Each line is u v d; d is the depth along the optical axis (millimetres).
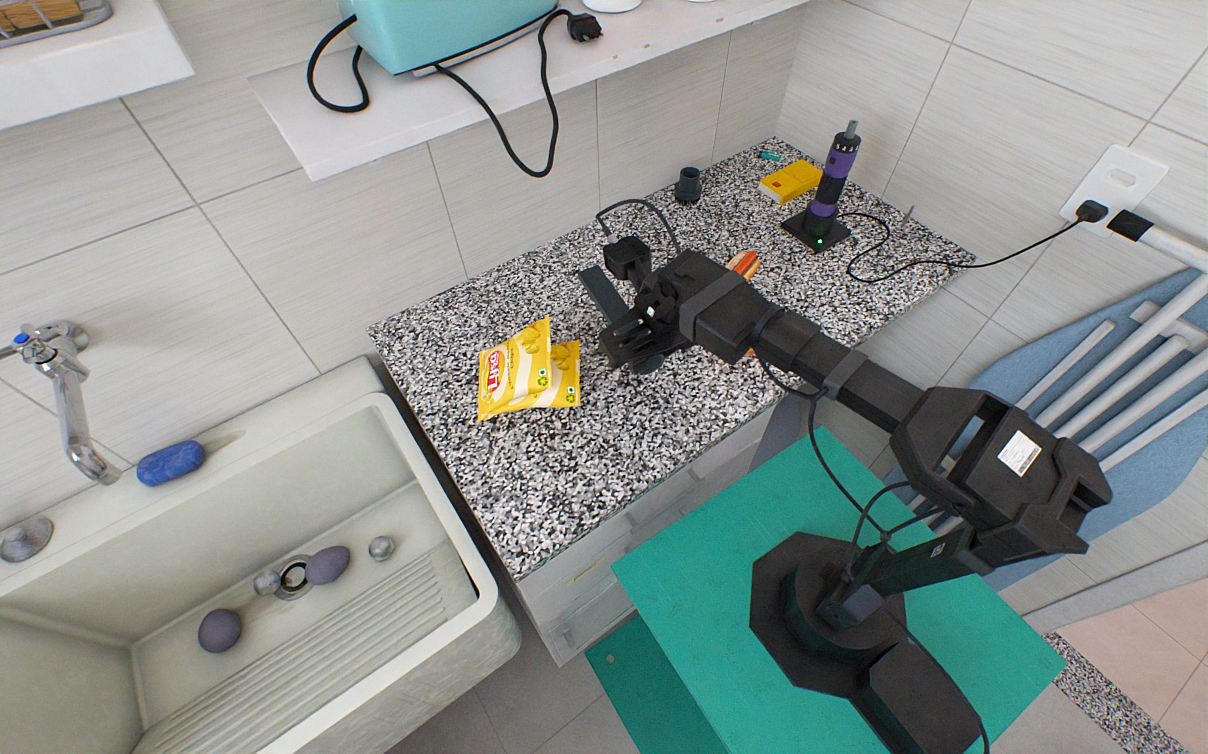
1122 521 973
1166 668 1408
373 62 644
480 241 983
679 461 792
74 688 803
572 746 1336
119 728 839
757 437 1028
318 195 763
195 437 891
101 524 806
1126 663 1417
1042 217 913
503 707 1387
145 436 849
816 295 981
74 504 825
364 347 987
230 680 899
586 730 1354
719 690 706
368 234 846
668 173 1159
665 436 817
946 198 1029
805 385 1645
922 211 1080
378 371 1045
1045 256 937
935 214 1061
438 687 810
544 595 894
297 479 934
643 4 726
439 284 993
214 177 675
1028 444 409
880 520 835
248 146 675
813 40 1097
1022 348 996
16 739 684
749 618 757
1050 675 709
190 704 881
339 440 933
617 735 1347
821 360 471
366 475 1033
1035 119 856
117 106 580
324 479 973
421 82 613
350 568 1029
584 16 656
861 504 851
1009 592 1369
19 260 617
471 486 775
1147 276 834
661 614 762
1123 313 848
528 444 813
